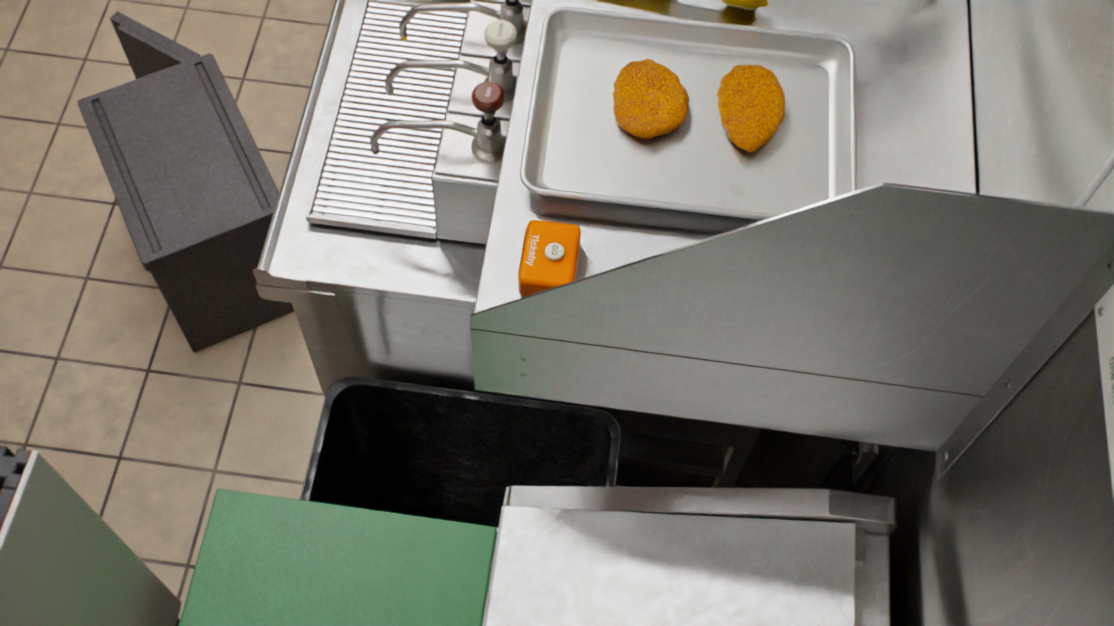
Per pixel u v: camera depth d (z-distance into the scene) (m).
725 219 1.160
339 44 1.965
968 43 1.275
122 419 2.551
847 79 1.223
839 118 1.214
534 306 1.042
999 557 0.997
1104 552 0.804
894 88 1.243
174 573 2.396
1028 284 0.904
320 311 1.835
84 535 1.266
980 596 1.030
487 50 1.747
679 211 1.163
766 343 1.044
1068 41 0.993
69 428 2.539
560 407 1.934
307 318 1.863
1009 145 1.108
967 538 1.083
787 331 1.020
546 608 1.280
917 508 1.251
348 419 2.040
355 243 1.783
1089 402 0.859
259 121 2.936
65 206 2.804
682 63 1.251
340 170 1.818
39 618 1.188
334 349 1.950
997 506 1.017
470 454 2.137
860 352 1.035
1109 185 0.873
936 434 1.160
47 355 2.619
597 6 1.287
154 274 2.321
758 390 1.128
